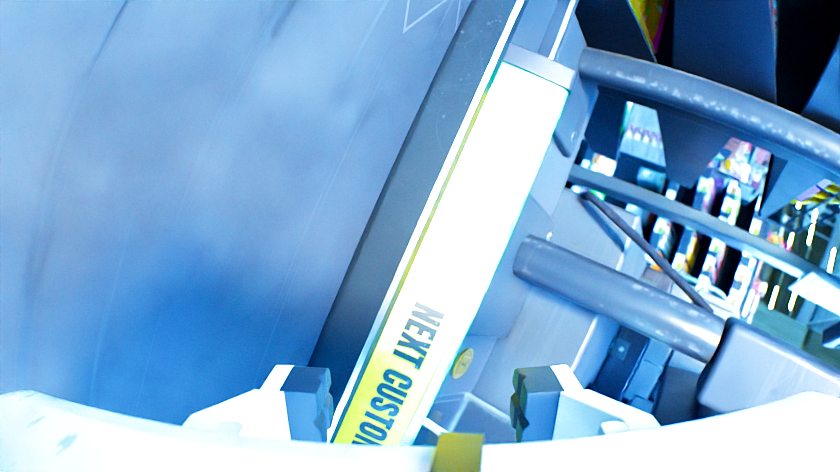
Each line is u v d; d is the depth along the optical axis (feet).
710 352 0.787
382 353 0.665
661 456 0.191
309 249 0.573
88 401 0.374
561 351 1.183
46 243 0.298
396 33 0.538
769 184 1.971
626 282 0.922
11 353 0.286
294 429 0.341
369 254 0.638
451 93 0.617
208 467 0.191
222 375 0.526
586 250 1.197
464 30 0.626
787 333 25.741
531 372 0.364
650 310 0.871
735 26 0.902
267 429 0.318
